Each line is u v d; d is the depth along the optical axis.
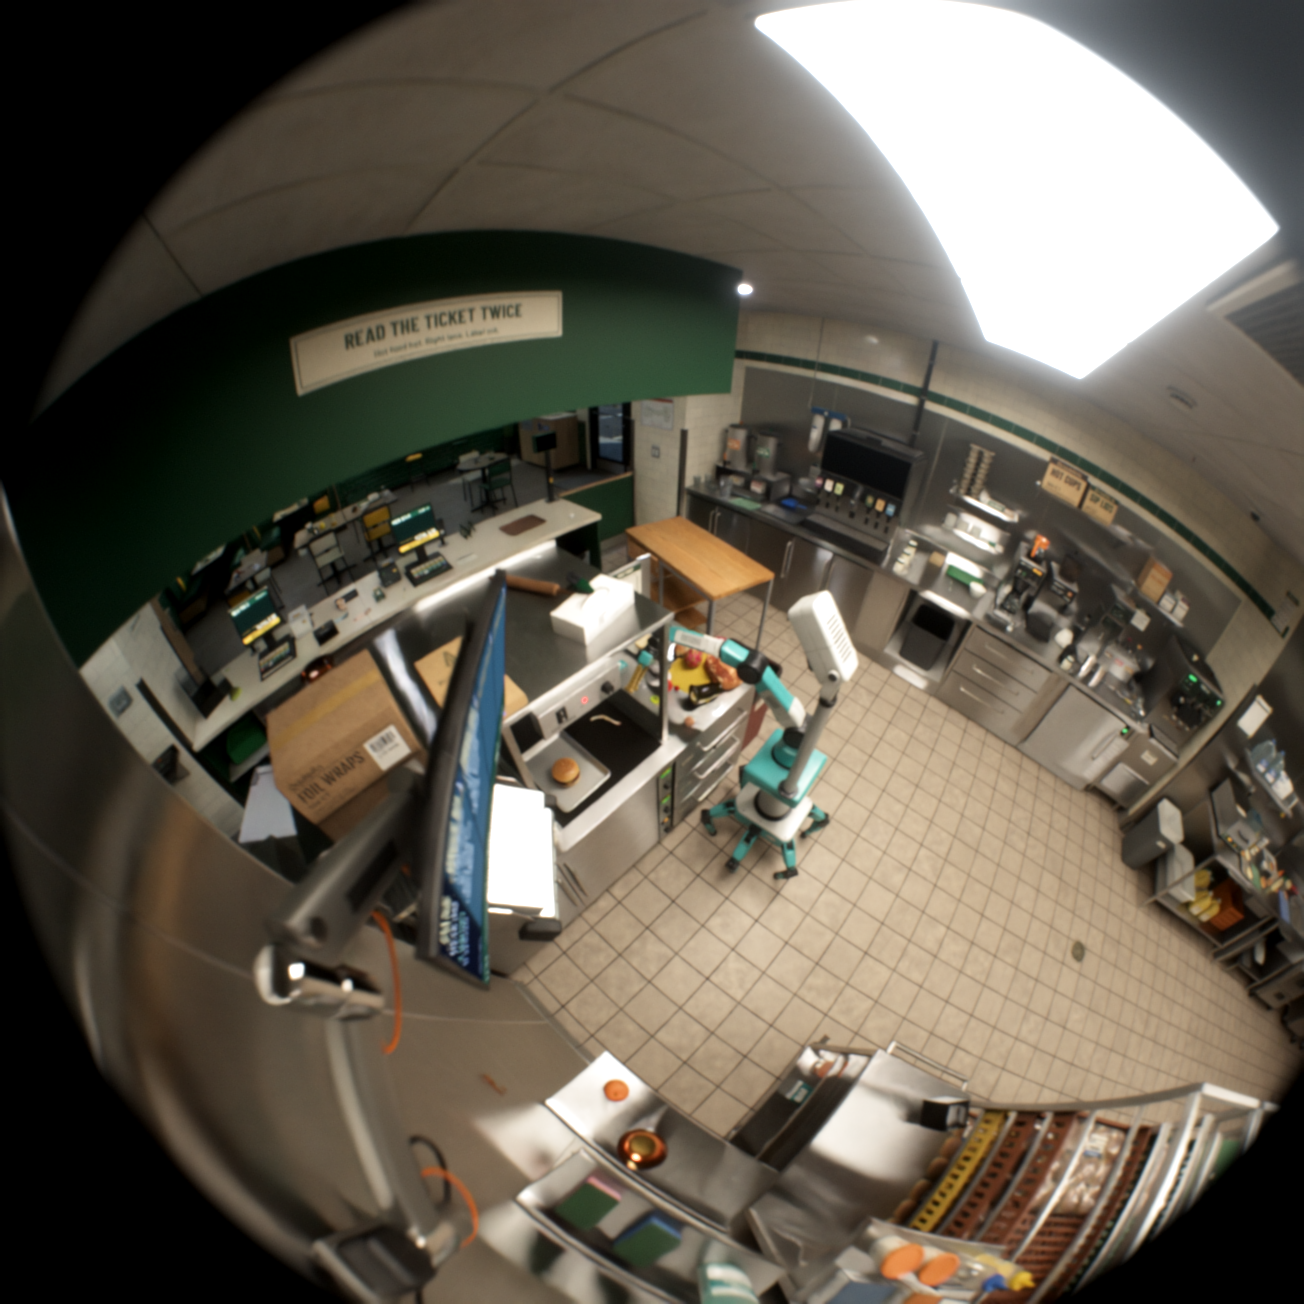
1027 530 2.604
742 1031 1.504
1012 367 1.995
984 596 2.863
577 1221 0.207
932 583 2.887
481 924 0.359
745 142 0.316
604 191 0.536
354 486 5.714
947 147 0.181
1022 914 1.853
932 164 0.242
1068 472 1.969
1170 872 1.550
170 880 0.152
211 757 1.331
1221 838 1.103
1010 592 2.548
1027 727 2.692
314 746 0.599
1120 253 0.182
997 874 2.086
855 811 2.463
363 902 0.252
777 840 1.915
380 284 0.556
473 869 0.347
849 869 2.172
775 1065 1.368
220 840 0.306
